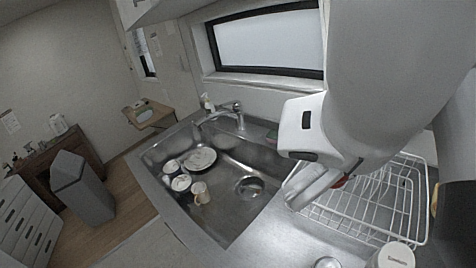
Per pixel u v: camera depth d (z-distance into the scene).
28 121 1.349
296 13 0.629
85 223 1.383
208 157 1.078
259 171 0.885
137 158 0.886
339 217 0.414
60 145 1.473
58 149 1.457
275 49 0.796
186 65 1.165
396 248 0.213
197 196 0.749
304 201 0.175
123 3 0.623
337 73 0.086
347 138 0.113
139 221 1.412
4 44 0.915
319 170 0.169
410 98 0.053
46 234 1.038
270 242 0.411
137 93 2.510
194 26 0.935
